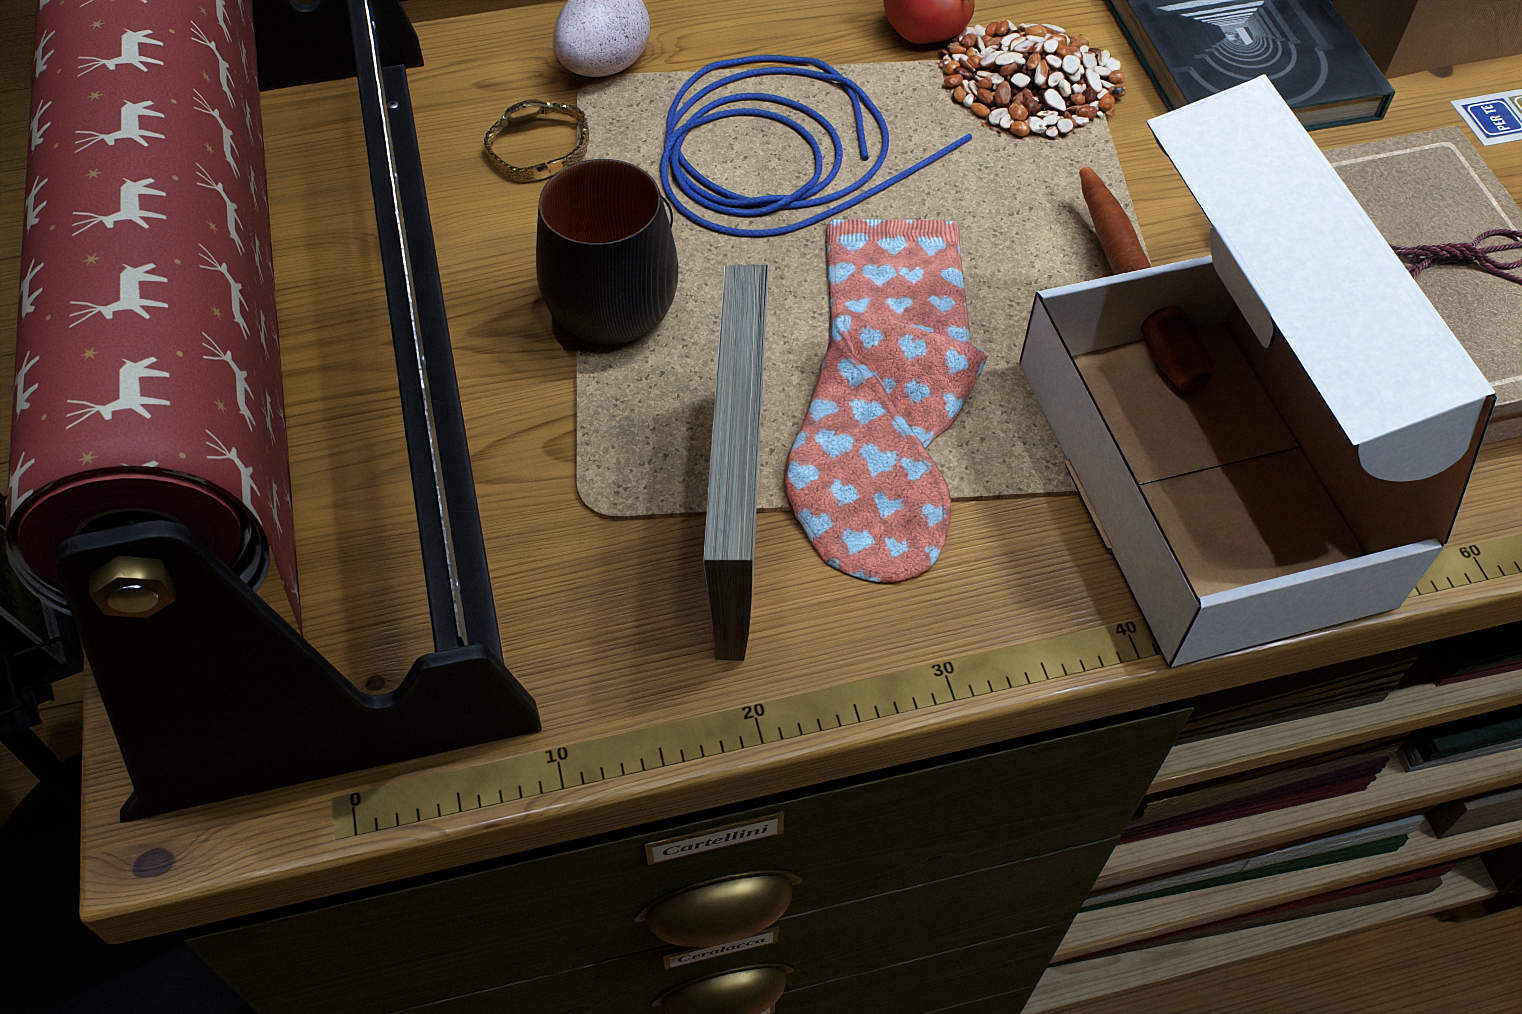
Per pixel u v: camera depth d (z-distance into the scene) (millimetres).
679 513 789
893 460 790
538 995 947
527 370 850
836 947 1021
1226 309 852
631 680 735
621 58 968
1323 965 1569
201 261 593
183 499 532
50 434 522
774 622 755
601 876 802
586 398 833
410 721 679
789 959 1017
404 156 946
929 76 994
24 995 1524
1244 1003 1546
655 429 821
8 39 2449
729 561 653
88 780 703
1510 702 1007
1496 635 984
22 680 1125
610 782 704
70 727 1725
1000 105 969
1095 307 815
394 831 689
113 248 572
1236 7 1005
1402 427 596
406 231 908
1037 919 1089
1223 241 664
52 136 616
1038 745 801
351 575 770
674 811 726
